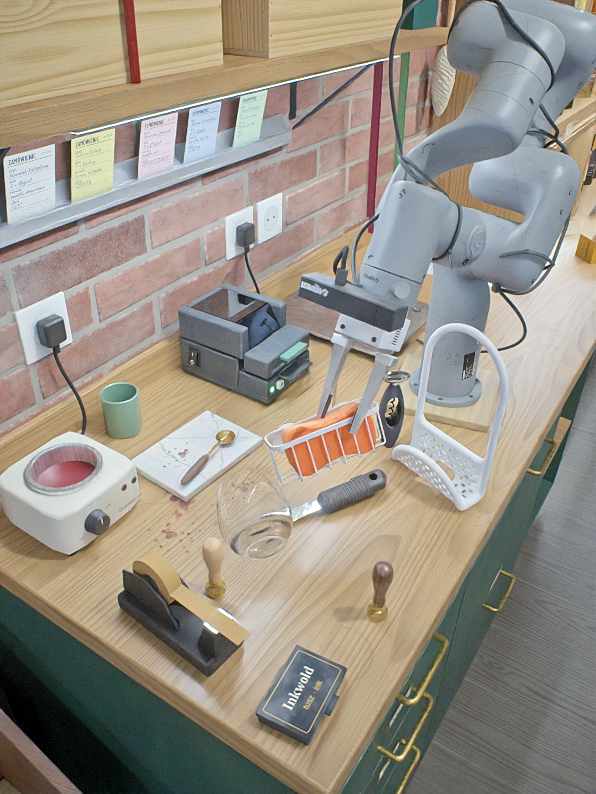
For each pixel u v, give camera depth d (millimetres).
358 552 870
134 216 1038
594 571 2011
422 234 745
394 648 752
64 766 1151
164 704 743
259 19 787
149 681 730
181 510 927
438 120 1859
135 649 744
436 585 828
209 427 1065
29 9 542
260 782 699
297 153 1359
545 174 908
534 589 1952
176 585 732
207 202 1170
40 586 813
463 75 1765
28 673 993
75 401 1041
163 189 1068
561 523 2177
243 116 1130
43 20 556
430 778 1499
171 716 749
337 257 729
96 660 798
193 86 699
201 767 775
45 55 569
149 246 1088
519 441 1070
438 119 1857
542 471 1190
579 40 871
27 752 810
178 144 1060
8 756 863
